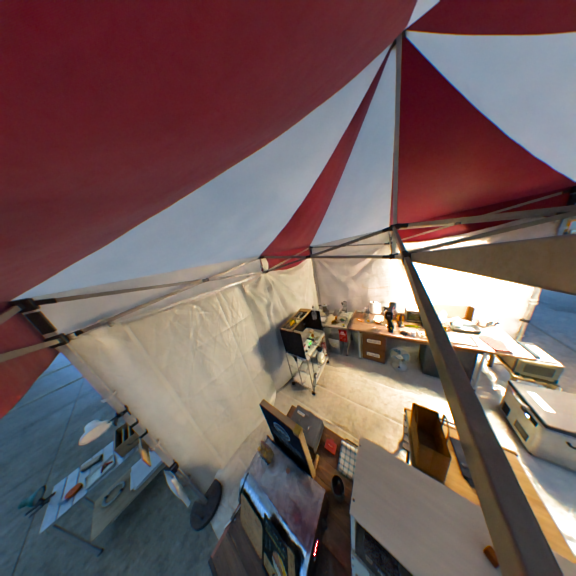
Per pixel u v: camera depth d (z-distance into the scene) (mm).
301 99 319
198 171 355
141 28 106
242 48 154
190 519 1169
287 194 1000
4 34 83
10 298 579
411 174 1219
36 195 187
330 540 644
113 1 91
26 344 541
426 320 165
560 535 569
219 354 1426
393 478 436
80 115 132
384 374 2067
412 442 899
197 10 113
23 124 119
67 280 664
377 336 2132
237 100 211
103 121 145
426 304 183
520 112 751
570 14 445
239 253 1402
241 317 1645
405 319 2180
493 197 1424
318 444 957
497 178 1209
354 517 388
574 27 466
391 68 752
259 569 615
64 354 685
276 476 748
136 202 332
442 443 771
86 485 1108
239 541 687
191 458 1169
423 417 905
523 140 933
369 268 2488
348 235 2403
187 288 1125
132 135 173
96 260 658
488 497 66
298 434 672
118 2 92
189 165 302
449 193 1371
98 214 299
